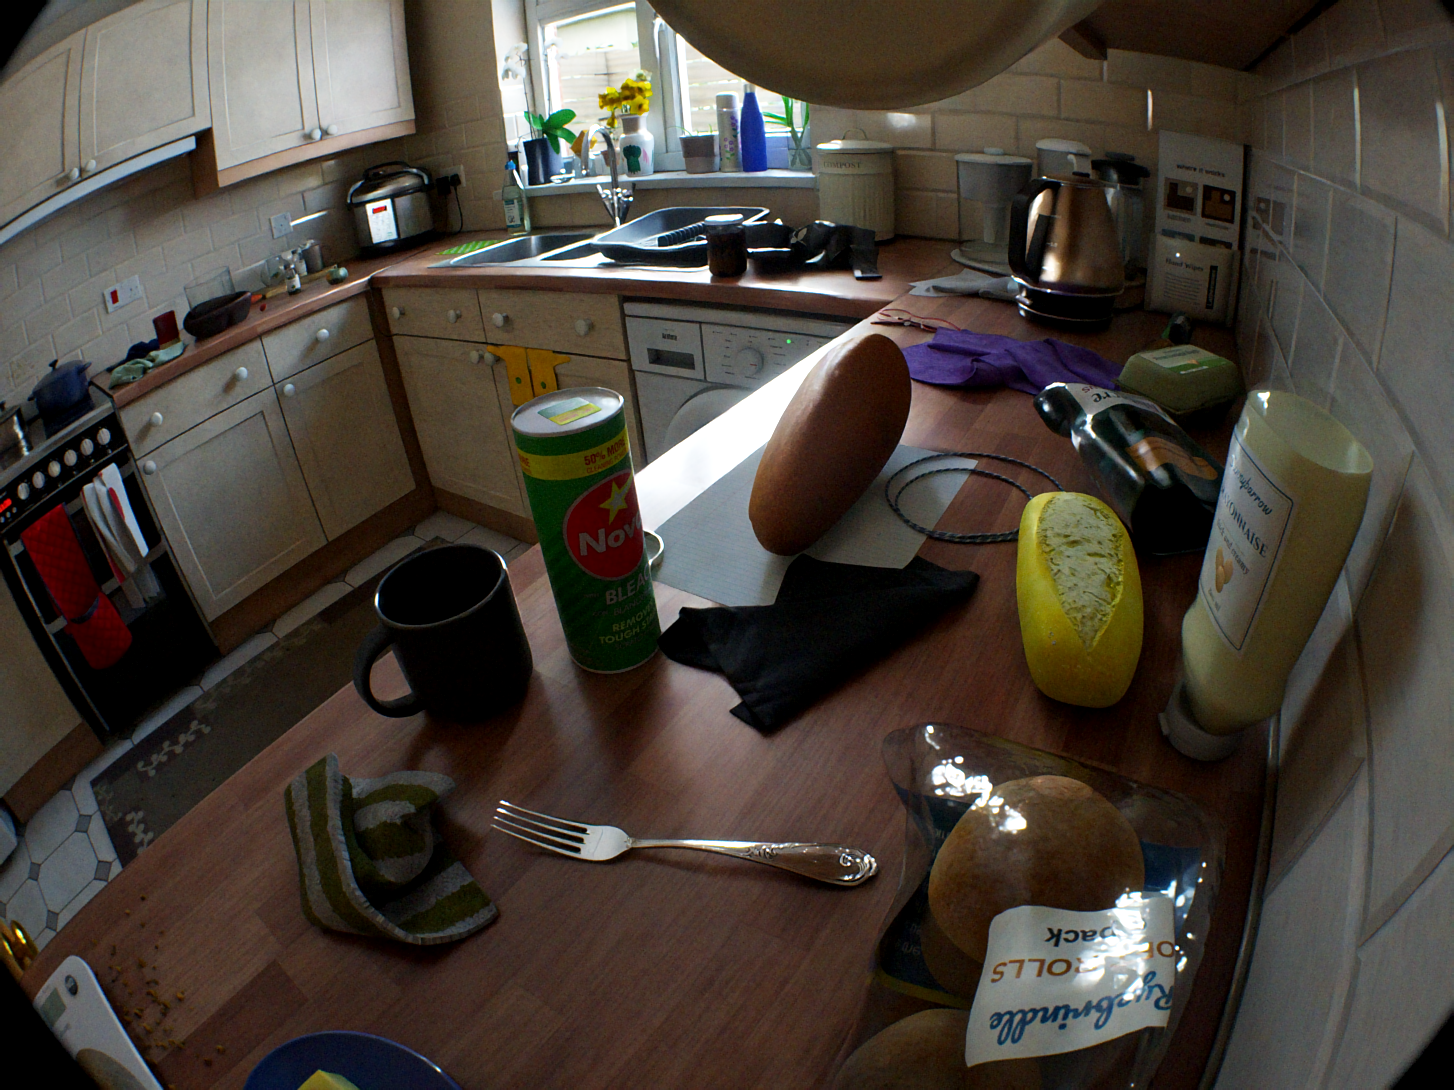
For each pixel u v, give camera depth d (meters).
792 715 0.440
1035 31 0.066
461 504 2.437
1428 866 0.119
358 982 0.280
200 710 1.647
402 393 2.263
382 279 1.963
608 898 0.335
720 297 1.383
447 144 2.360
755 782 0.398
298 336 1.853
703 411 1.529
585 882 0.344
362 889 0.305
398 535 2.417
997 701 0.434
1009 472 0.677
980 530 0.597
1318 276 0.452
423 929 0.308
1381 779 0.186
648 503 0.671
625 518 0.435
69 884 1.022
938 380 0.876
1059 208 0.961
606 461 0.409
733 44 0.086
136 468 1.460
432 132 2.371
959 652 0.475
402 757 0.419
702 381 1.555
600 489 0.413
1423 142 0.181
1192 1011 0.235
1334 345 0.395
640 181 1.999
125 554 1.378
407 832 0.325
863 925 0.314
